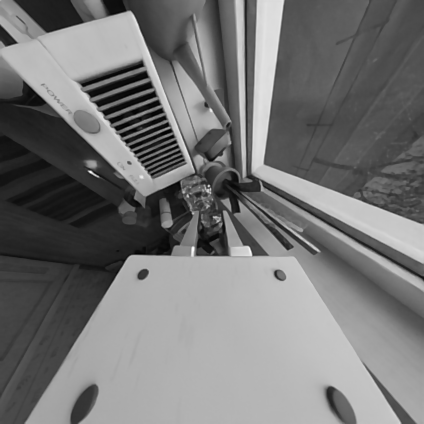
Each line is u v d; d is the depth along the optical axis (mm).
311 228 230
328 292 182
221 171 278
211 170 332
